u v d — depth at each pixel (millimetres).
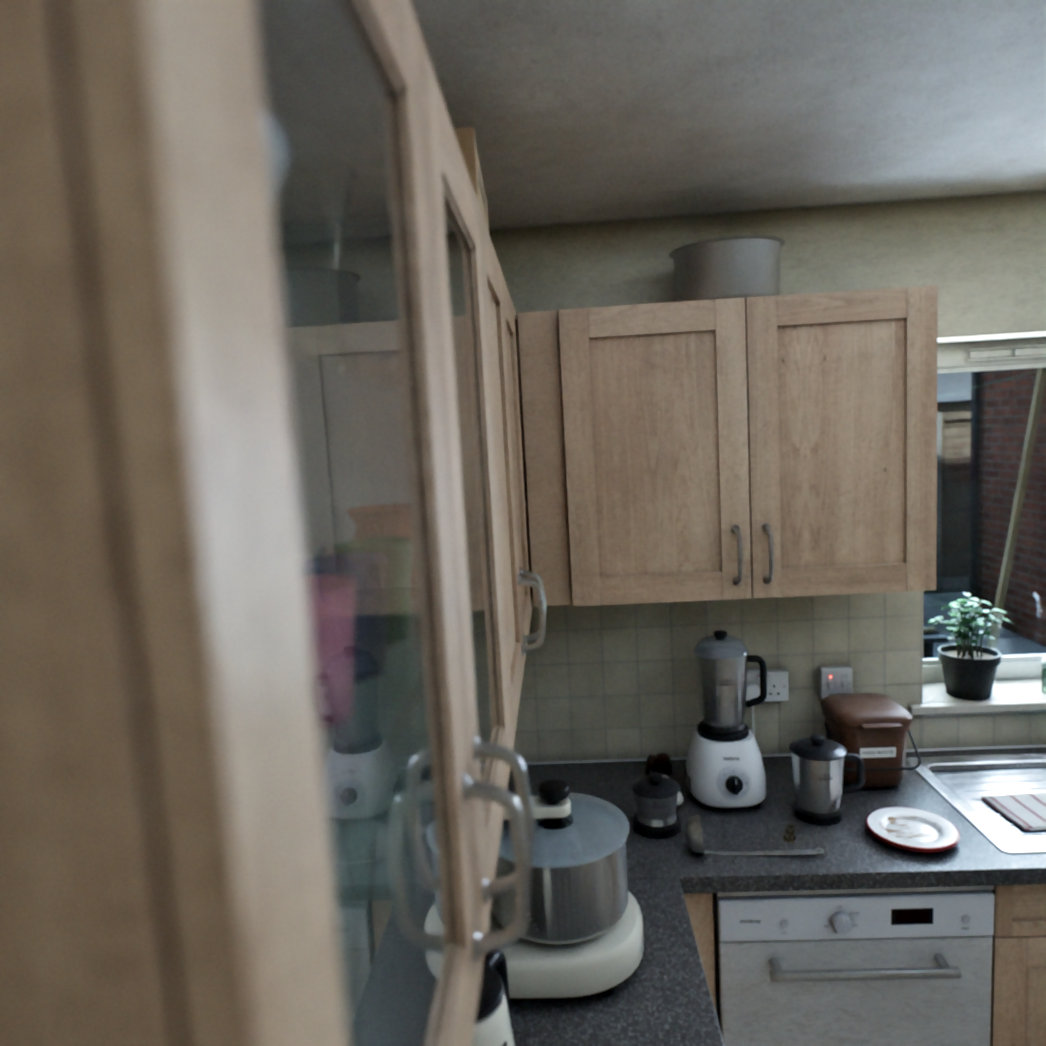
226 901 187
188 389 175
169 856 186
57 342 171
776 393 1843
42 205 168
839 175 1825
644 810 1863
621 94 1316
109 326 172
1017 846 1725
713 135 1527
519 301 2162
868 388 1839
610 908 1353
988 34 1174
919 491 1853
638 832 1877
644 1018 1289
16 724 183
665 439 1877
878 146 1642
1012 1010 1725
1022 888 1690
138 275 170
